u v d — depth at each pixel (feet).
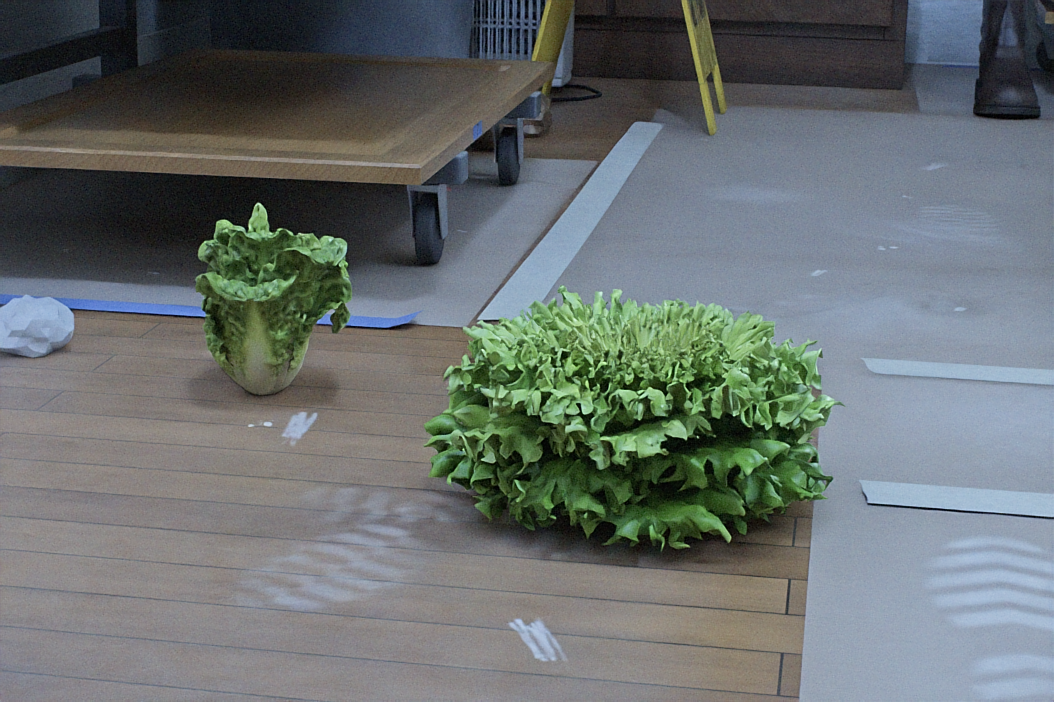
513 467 4.123
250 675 3.464
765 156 9.036
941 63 12.814
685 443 4.294
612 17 11.652
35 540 4.088
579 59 11.766
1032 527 4.265
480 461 4.193
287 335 5.032
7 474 4.495
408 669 3.501
